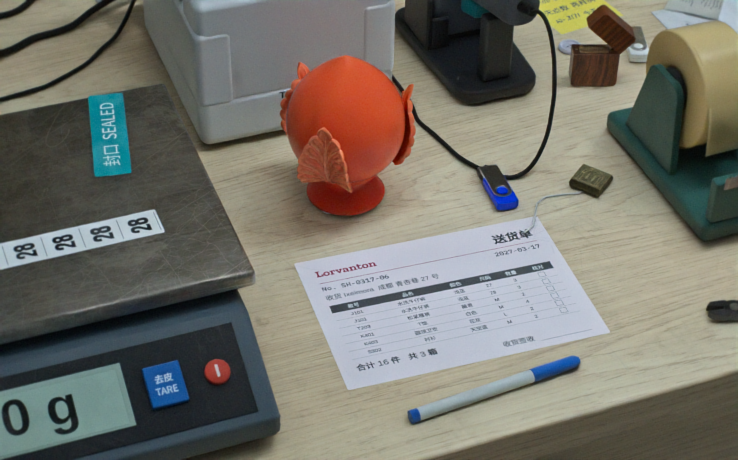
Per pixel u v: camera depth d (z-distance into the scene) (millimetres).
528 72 1430
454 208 1296
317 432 1094
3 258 1096
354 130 1212
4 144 1202
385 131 1224
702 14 1541
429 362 1152
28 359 1049
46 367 1048
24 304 1059
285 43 1311
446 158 1351
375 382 1134
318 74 1226
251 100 1333
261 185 1315
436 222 1281
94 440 1032
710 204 1245
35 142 1205
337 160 1215
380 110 1219
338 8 1310
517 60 1446
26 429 1026
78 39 1488
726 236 1275
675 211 1299
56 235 1117
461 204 1301
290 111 1238
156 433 1042
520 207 1299
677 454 1246
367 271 1231
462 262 1242
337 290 1212
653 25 1530
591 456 1204
